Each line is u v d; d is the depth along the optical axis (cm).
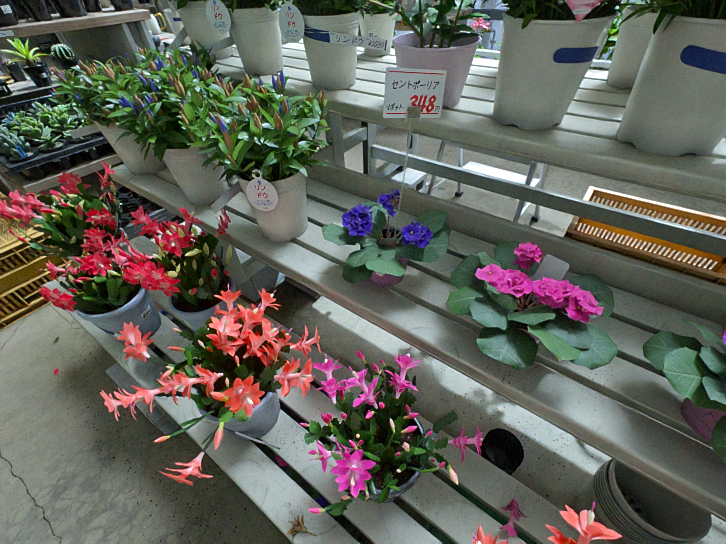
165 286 63.7
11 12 142.6
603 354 44.3
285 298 138.3
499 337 46.9
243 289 135.6
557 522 58.2
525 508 59.7
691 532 64.2
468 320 61.0
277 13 92.0
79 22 156.7
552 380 52.3
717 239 91.2
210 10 87.7
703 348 42.7
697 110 49.7
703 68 46.7
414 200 83.8
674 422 48.0
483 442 83.5
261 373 63.7
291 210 73.7
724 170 51.0
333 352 119.1
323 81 85.1
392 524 58.6
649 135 54.9
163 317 93.5
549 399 50.2
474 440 49.4
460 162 166.6
